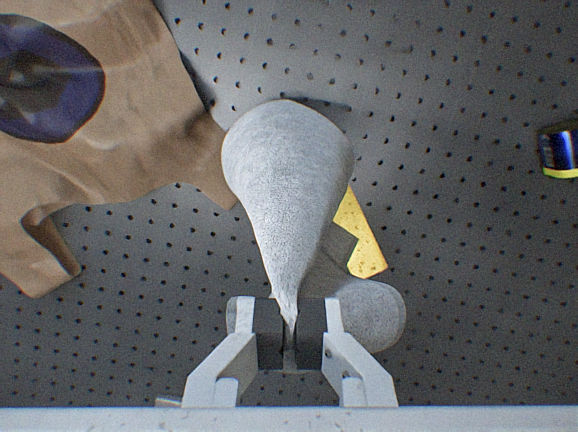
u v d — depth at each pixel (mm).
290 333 143
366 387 119
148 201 539
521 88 503
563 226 547
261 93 504
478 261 560
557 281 567
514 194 536
